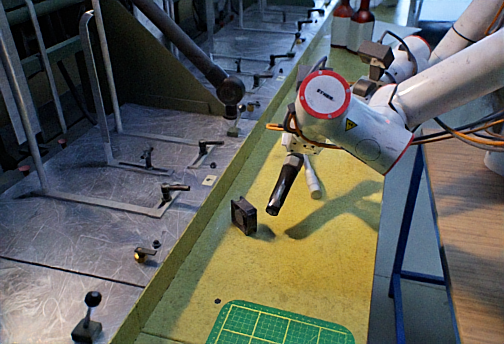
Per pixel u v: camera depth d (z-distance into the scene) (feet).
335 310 2.603
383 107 2.494
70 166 3.525
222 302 2.652
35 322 2.324
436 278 5.740
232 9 7.772
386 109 2.476
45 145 3.810
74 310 2.376
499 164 4.083
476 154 4.385
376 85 3.496
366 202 3.447
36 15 3.593
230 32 6.489
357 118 2.349
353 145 2.384
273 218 3.290
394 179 8.349
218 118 4.211
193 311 2.602
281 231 3.169
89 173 3.441
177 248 2.797
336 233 3.151
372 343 5.477
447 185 3.960
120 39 4.174
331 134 2.416
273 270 2.859
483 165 4.223
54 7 3.752
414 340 5.523
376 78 3.515
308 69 2.909
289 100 5.023
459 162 4.269
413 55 3.607
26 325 2.312
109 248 2.752
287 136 3.161
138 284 2.509
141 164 3.503
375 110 2.420
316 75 2.379
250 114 4.279
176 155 3.655
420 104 2.482
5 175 4.464
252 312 2.579
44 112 5.351
